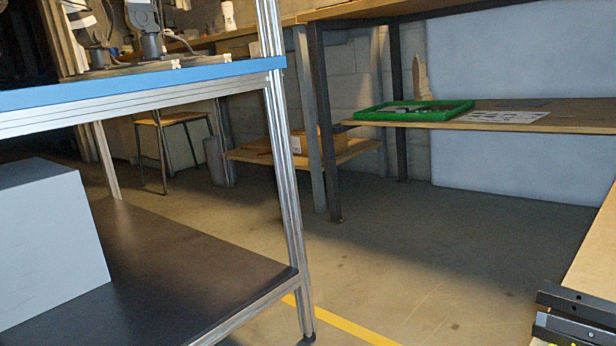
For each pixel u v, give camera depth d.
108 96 0.653
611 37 1.478
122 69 1.101
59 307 0.993
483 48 1.786
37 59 7.019
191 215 2.164
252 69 0.845
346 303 1.249
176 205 2.355
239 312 0.903
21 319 0.948
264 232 1.836
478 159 1.946
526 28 1.652
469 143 1.953
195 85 0.764
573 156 1.670
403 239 1.606
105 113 0.653
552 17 1.582
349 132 2.504
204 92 0.781
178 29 3.461
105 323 0.904
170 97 0.739
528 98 1.721
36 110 0.584
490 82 1.807
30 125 0.580
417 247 1.531
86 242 1.035
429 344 1.039
